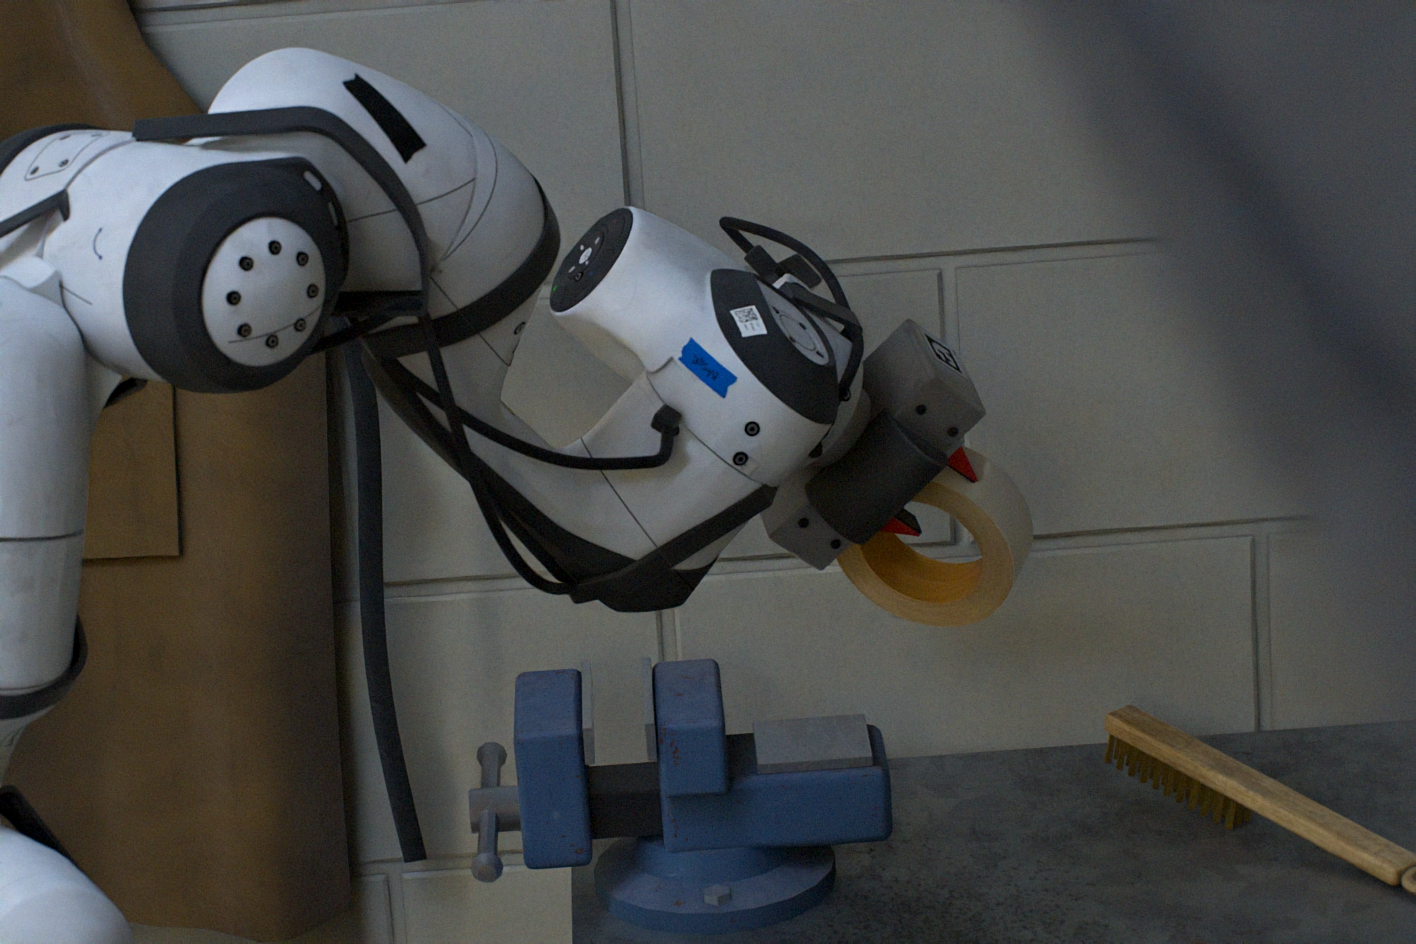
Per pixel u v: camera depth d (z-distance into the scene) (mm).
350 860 2762
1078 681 2724
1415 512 139
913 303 2644
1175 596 2706
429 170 1931
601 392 2661
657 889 2457
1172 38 213
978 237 2630
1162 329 2650
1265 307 167
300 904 2713
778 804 2447
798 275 2374
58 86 2579
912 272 2639
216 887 2721
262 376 1832
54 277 1847
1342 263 169
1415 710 131
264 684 2660
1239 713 2732
